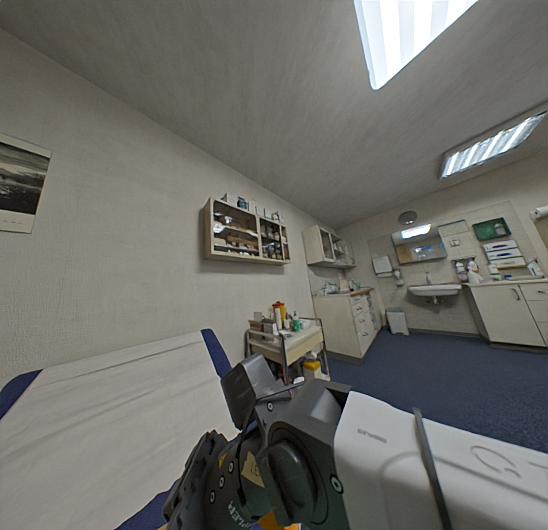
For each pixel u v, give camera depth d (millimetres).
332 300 2003
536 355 1573
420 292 2293
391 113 1257
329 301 2034
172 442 383
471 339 2088
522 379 1264
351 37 846
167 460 348
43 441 342
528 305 1635
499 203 2059
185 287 1039
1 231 601
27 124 706
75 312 686
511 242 1935
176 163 1192
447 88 1126
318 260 2201
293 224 2347
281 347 943
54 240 688
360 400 118
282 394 168
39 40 755
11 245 610
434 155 1751
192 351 695
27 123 707
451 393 1195
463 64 1004
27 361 580
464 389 1222
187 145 1300
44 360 606
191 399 483
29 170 676
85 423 380
